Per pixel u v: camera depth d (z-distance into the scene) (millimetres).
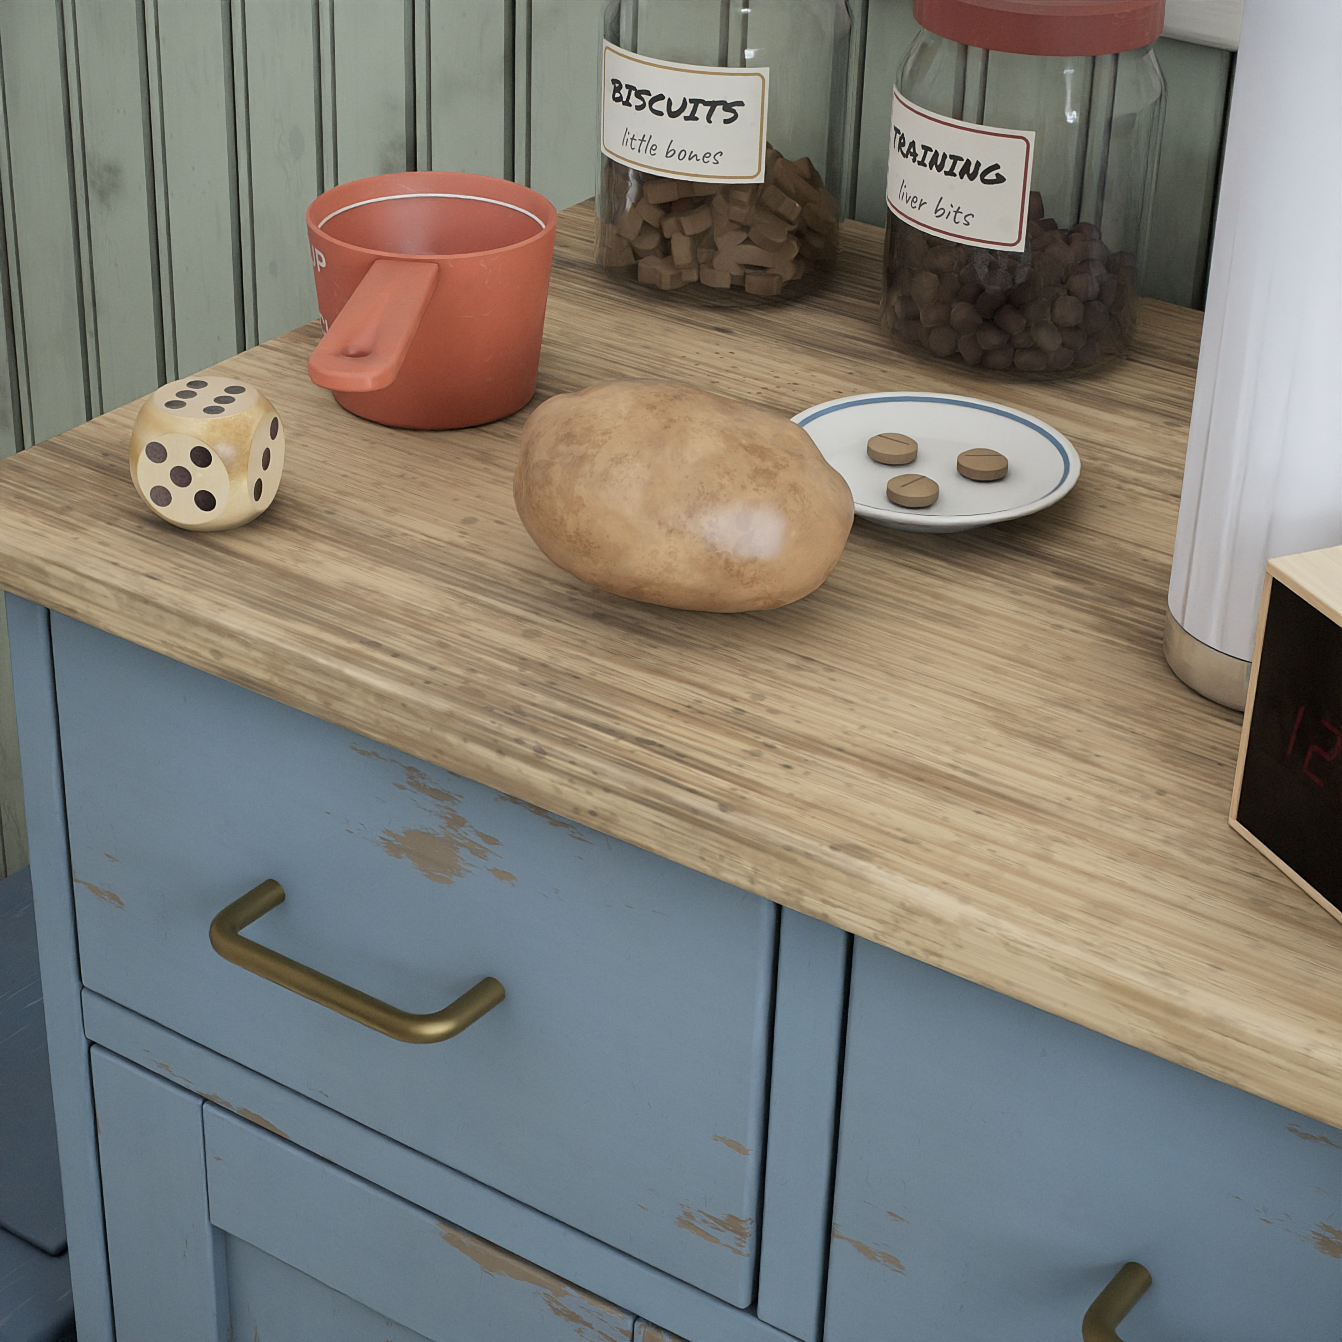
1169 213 1099
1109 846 749
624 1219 879
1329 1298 729
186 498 884
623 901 823
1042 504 897
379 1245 961
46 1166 1211
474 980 875
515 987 866
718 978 813
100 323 1484
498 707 804
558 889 837
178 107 1389
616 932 830
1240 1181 731
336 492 924
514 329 958
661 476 817
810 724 801
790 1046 810
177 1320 1054
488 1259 930
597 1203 883
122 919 970
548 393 999
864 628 852
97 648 919
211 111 1377
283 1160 974
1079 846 749
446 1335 960
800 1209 834
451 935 873
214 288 1424
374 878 884
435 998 890
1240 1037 686
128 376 1487
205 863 931
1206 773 784
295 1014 935
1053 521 921
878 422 963
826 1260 841
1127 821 761
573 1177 885
